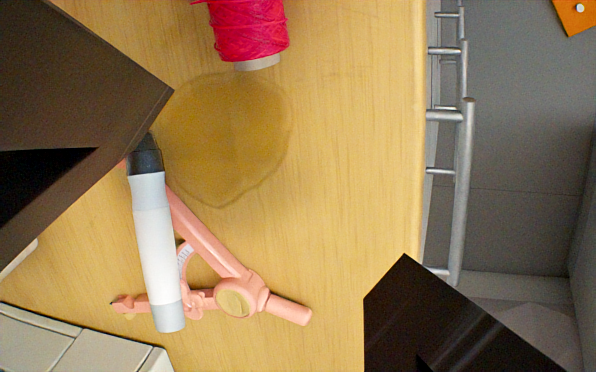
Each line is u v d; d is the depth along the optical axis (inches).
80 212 10.85
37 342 12.78
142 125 2.43
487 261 49.01
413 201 8.15
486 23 37.34
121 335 13.06
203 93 8.22
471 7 37.07
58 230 11.49
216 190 9.23
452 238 13.58
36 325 13.52
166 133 8.92
